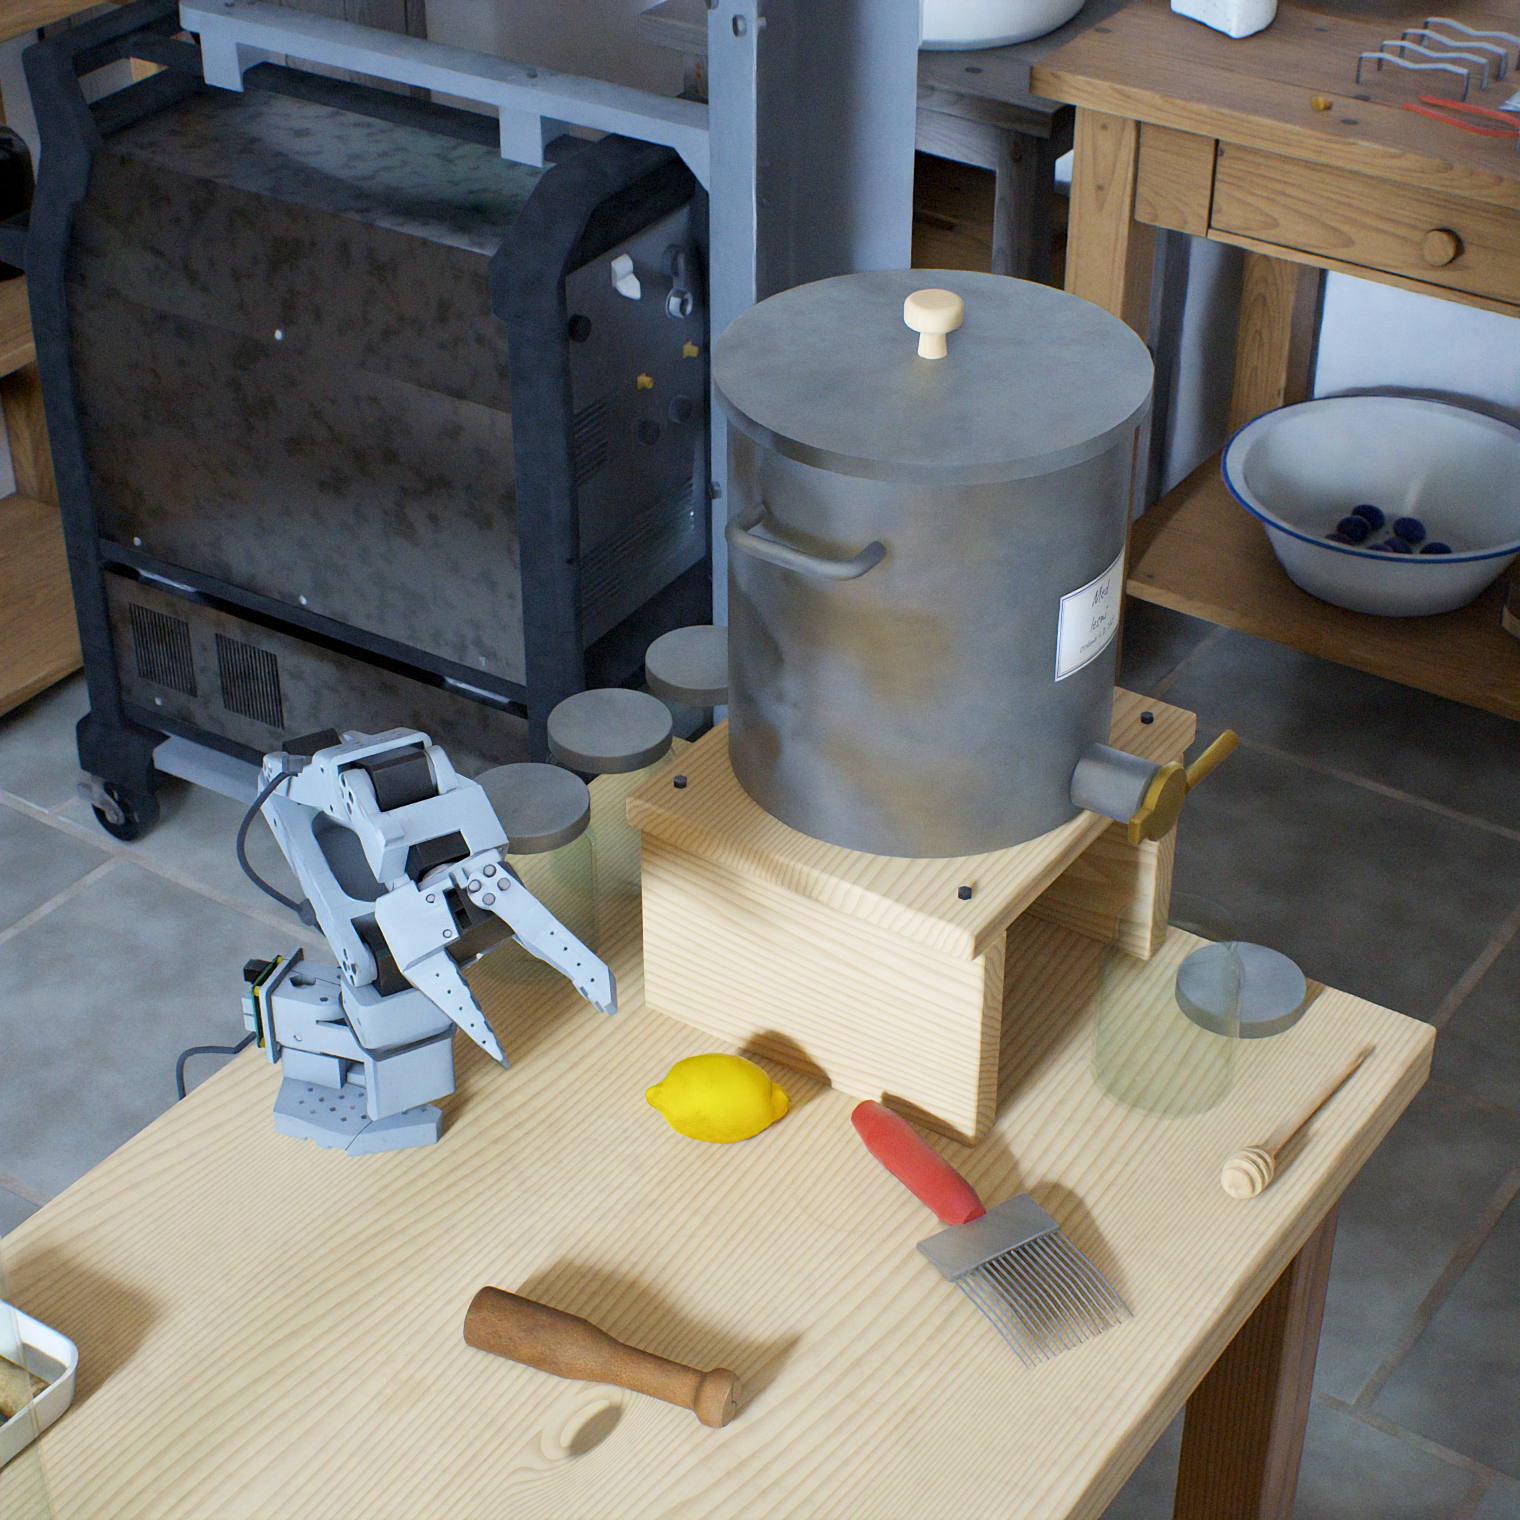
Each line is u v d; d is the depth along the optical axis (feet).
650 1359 4.565
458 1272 4.843
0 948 9.760
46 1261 4.864
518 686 8.903
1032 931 5.626
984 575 4.637
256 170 8.756
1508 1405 8.032
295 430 8.884
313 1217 4.954
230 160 8.821
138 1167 5.060
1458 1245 8.566
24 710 10.993
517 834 5.291
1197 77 9.277
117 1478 4.467
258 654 9.507
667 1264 4.858
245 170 8.756
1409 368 11.326
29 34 10.940
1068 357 4.789
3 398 11.375
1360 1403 8.044
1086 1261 4.822
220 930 9.844
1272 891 10.029
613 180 8.101
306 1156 5.083
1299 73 9.307
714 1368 4.660
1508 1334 8.259
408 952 4.433
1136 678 11.181
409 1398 4.606
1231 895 10.010
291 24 8.735
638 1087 5.238
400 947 4.440
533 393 8.265
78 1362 4.671
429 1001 4.911
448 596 8.876
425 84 8.490
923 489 4.540
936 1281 4.825
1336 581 10.246
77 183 8.943
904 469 4.500
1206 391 11.916
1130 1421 4.566
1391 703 11.033
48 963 9.691
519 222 8.121
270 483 9.063
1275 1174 5.045
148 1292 4.803
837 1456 4.504
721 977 5.265
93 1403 4.597
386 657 9.261
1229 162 9.294
